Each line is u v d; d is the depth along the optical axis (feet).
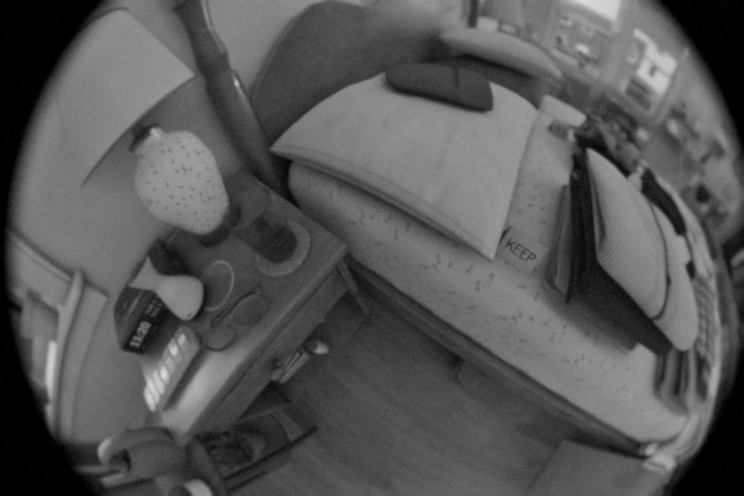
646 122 2.874
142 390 1.156
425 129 0.897
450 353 2.524
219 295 0.914
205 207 0.866
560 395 1.176
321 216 1.593
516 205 1.170
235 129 1.053
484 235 0.777
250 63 0.980
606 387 0.660
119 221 0.737
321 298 1.157
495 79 1.695
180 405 0.614
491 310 1.007
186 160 0.658
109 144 0.251
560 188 1.243
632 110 3.180
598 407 0.792
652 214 0.566
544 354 0.888
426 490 1.608
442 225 0.873
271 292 0.914
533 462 1.560
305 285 0.926
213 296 0.912
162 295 0.644
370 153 0.928
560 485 0.973
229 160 1.361
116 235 0.742
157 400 0.540
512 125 1.014
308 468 1.807
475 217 0.787
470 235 0.806
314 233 1.057
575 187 0.929
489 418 2.039
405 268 1.261
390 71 1.091
